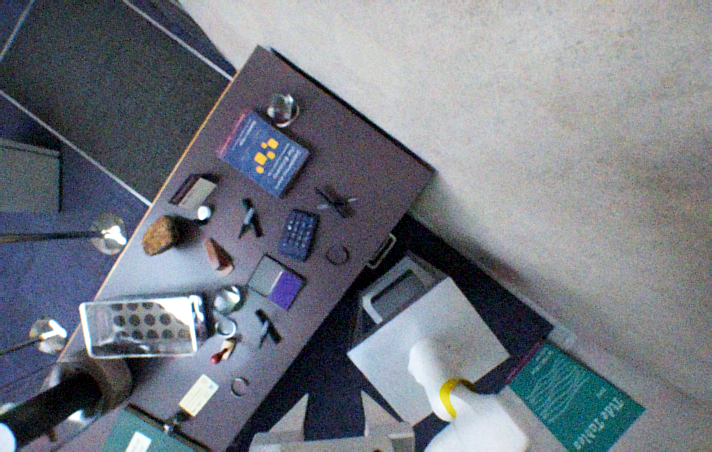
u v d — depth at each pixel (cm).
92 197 153.3
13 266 158.3
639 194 27.1
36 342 154.0
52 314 160.7
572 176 32.0
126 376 64.6
